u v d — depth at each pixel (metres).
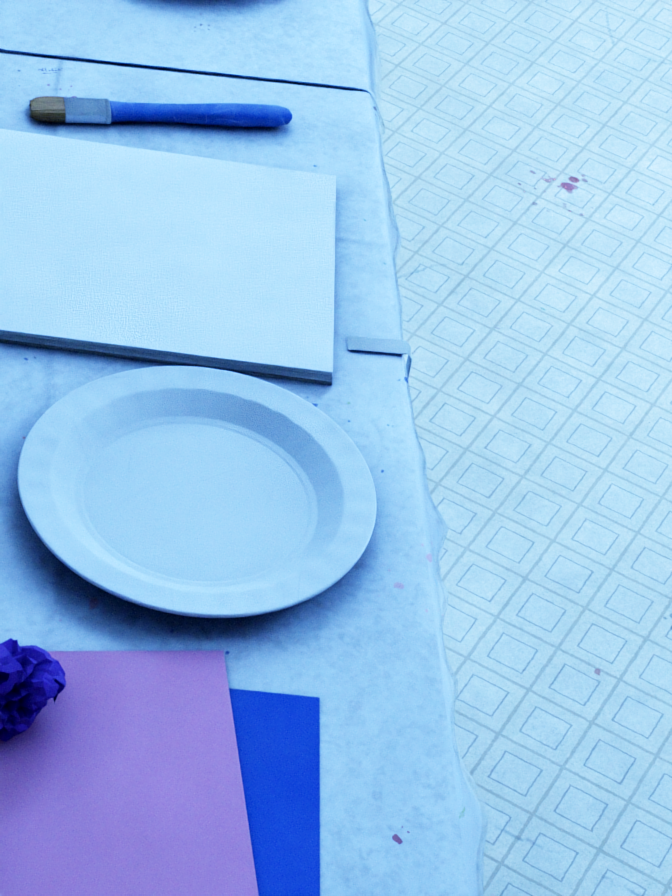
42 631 1.341
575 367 2.775
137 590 1.354
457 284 2.859
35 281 1.561
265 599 1.366
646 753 2.331
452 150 3.075
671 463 2.672
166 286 1.580
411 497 1.479
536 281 2.891
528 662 2.398
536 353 2.783
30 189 1.636
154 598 1.351
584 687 2.385
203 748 1.292
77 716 1.294
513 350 2.780
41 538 1.371
